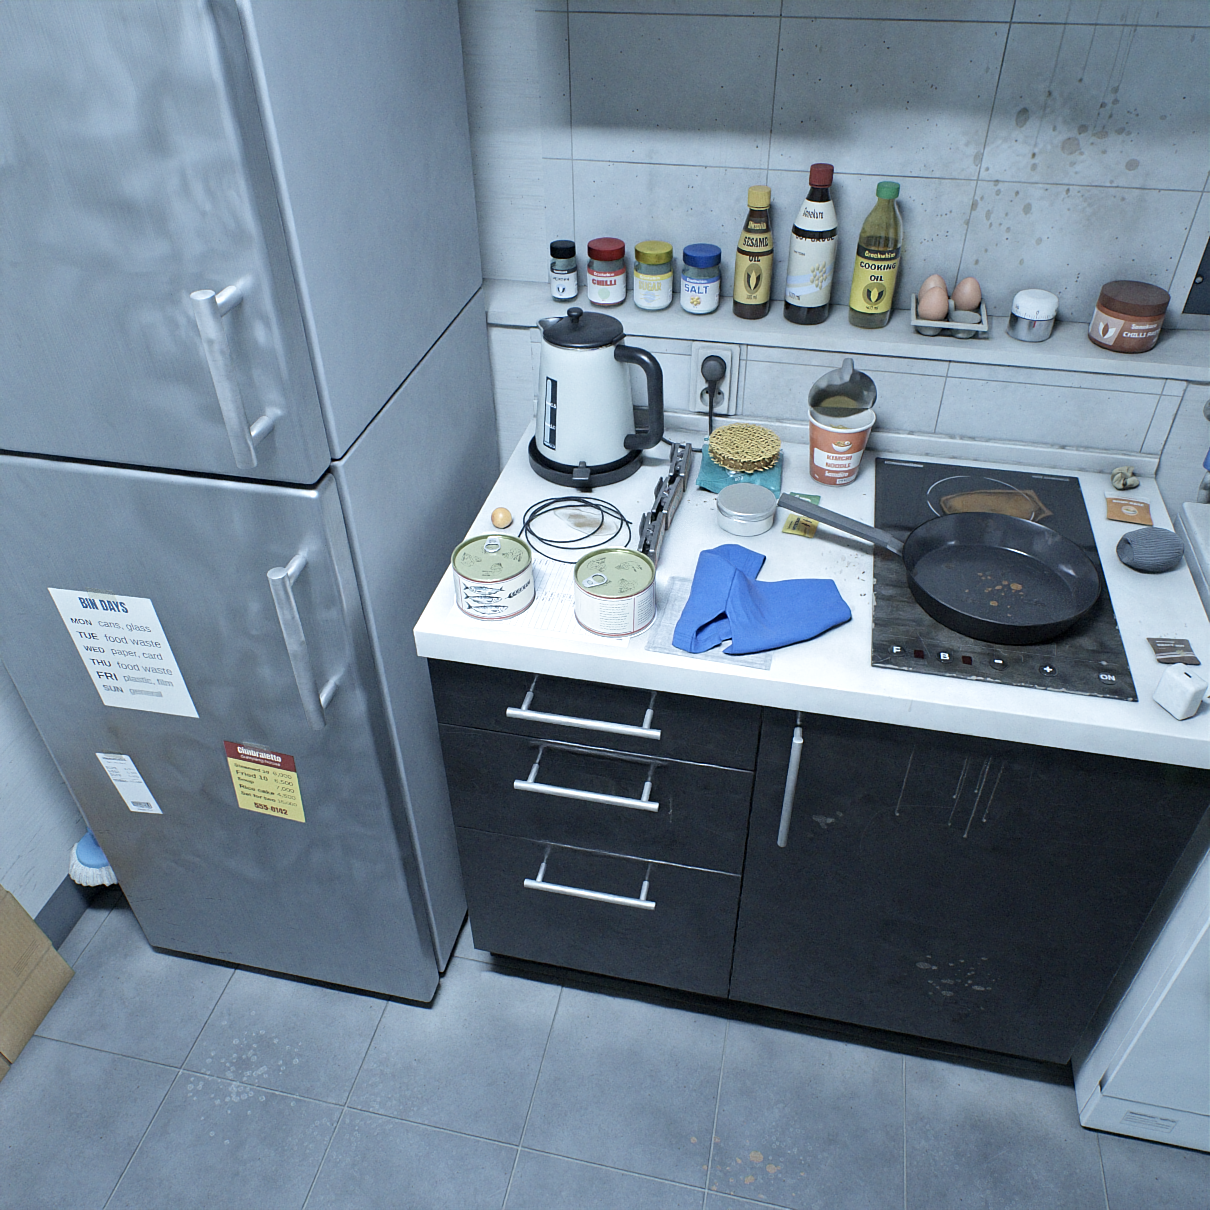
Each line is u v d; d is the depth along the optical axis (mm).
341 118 1057
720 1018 1783
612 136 1526
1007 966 1466
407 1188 1572
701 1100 1672
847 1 1355
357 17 1063
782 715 1257
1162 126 1365
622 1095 1680
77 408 1106
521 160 1583
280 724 1372
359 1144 1624
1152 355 1455
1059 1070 1704
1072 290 1519
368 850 1513
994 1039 1585
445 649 1285
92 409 1103
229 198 915
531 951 1720
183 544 1200
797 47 1401
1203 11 1279
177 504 1162
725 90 1454
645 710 1304
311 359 1078
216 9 829
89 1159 1611
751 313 1560
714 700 1266
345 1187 1574
